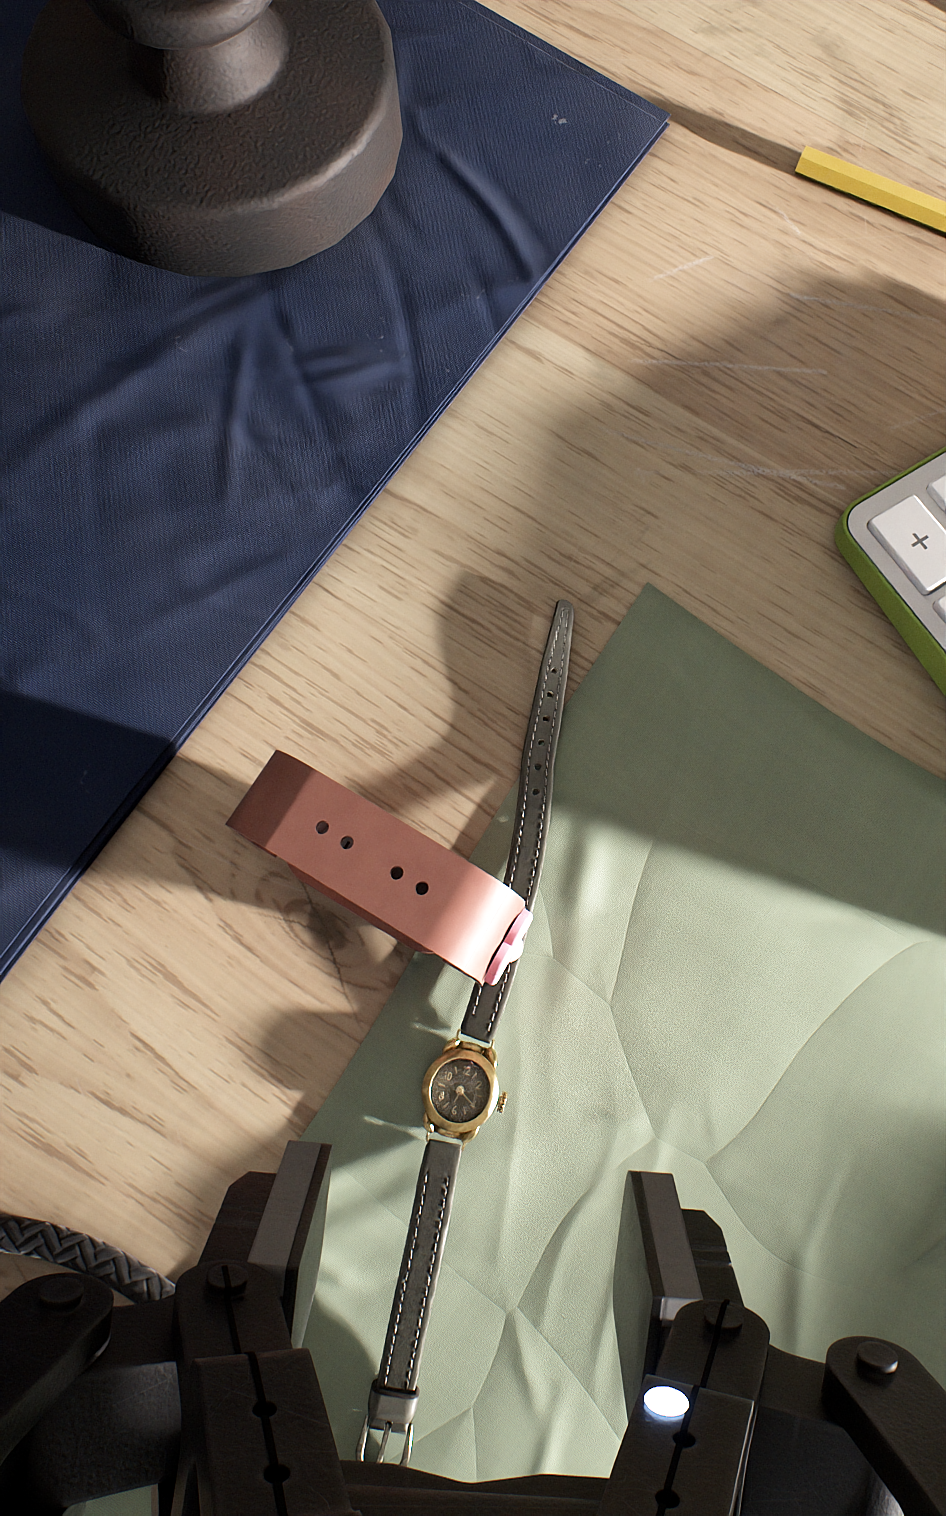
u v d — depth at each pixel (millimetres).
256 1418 130
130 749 313
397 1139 293
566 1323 282
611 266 382
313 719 326
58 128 338
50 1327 147
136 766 312
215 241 345
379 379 354
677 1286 173
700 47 414
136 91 340
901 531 341
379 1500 129
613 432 362
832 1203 295
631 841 321
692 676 337
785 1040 307
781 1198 295
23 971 300
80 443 340
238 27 315
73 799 308
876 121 409
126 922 306
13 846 303
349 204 360
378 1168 290
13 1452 145
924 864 325
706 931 315
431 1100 292
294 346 355
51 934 303
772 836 324
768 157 400
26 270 357
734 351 375
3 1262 278
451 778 324
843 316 382
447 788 323
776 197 395
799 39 418
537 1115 297
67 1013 297
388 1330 275
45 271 357
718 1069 304
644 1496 126
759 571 350
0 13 388
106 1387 148
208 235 342
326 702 328
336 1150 291
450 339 360
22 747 311
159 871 310
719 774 329
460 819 320
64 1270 278
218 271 359
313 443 345
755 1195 295
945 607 332
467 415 360
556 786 324
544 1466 272
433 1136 294
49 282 356
